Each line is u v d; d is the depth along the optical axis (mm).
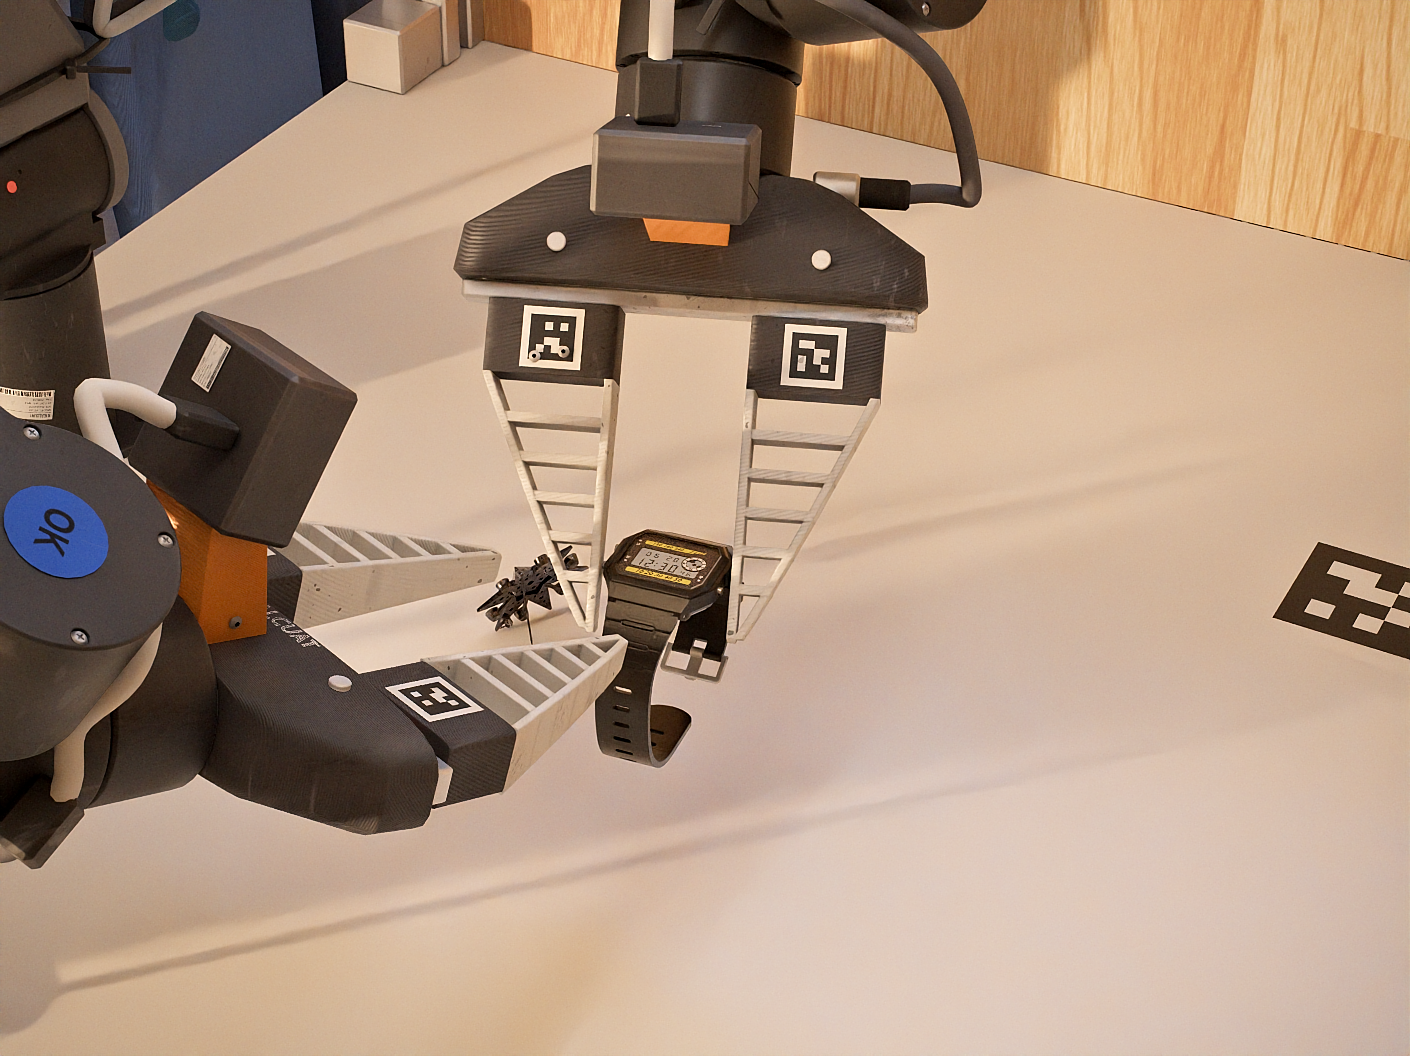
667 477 1116
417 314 1222
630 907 904
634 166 708
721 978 877
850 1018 863
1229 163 1290
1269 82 1258
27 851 601
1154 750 975
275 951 885
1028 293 1243
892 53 1345
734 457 1129
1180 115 1289
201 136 2633
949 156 1355
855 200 789
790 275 777
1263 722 989
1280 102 1261
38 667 553
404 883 913
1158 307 1234
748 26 774
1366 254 1277
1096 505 1102
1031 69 1314
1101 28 1284
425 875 916
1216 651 1023
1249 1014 867
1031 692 1002
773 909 904
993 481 1116
